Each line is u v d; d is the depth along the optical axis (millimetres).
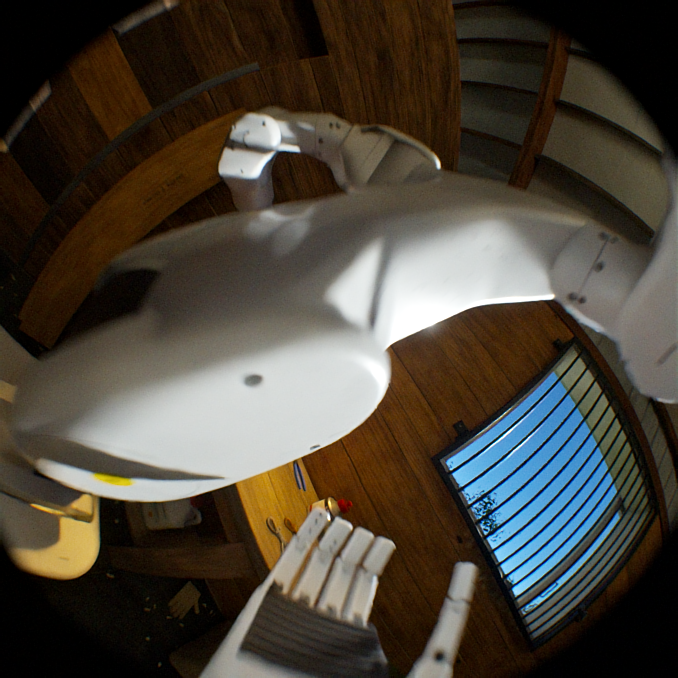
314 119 236
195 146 431
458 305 174
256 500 389
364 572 109
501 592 334
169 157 408
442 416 790
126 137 319
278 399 77
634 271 64
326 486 753
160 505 462
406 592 459
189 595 412
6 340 143
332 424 109
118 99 194
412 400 851
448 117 653
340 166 294
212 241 148
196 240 170
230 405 69
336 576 100
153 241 157
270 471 523
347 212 126
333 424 109
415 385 879
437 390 846
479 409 762
